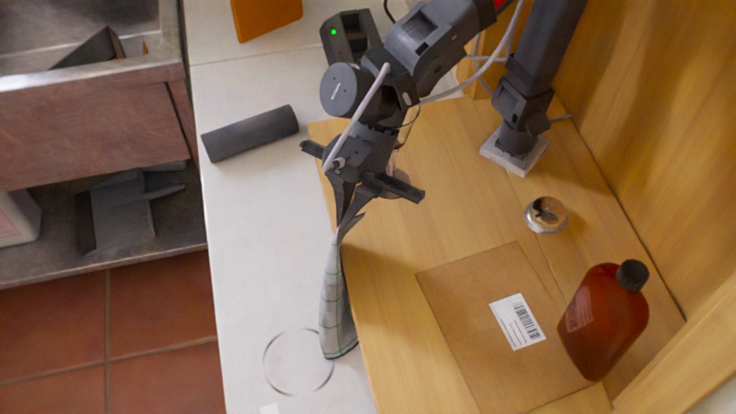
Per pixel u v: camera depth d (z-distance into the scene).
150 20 1.756
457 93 1.188
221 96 1.239
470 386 0.826
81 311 1.964
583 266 0.935
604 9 0.944
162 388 1.823
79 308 1.970
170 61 1.297
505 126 0.999
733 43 0.700
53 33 1.716
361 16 1.296
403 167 1.043
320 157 0.818
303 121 1.200
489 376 0.833
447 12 0.709
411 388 0.828
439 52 0.714
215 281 1.001
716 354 0.564
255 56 1.306
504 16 0.990
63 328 1.930
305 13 1.387
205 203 1.090
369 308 0.895
